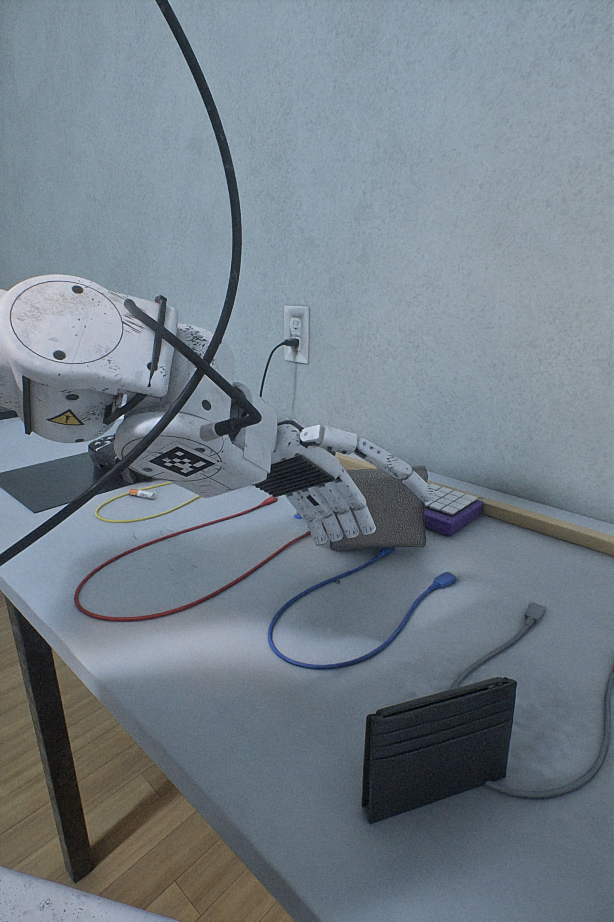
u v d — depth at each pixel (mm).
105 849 1039
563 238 702
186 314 1323
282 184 1008
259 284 1118
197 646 487
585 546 671
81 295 337
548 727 404
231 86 1034
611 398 710
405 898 292
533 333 758
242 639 497
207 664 465
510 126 712
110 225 1463
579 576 608
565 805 345
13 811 1109
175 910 941
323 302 1010
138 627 512
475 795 351
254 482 406
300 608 544
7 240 1985
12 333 308
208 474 393
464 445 879
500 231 755
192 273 1265
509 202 737
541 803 346
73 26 1349
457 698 324
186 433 342
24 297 321
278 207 1029
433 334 868
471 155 756
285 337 1098
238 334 1205
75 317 328
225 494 820
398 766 322
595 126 647
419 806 341
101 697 451
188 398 331
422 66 772
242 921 926
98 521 727
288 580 593
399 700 428
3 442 1053
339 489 522
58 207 1645
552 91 669
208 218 1177
